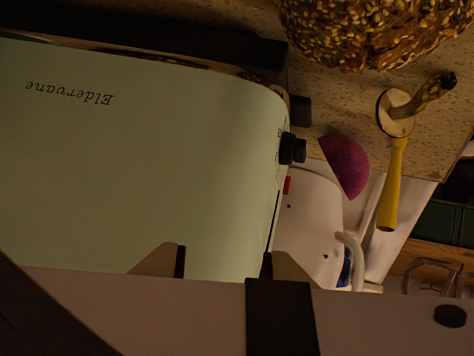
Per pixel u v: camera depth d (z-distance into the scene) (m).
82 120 0.601
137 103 0.602
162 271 0.218
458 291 2.721
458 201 2.736
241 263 0.587
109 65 0.613
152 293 0.170
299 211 0.859
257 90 0.610
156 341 0.154
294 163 0.877
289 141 0.629
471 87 0.634
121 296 0.168
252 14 0.603
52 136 0.599
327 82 0.675
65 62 0.616
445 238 2.419
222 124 0.597
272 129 0.615
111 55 0.615
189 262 0.570
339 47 0.531
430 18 0.509
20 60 0.619
